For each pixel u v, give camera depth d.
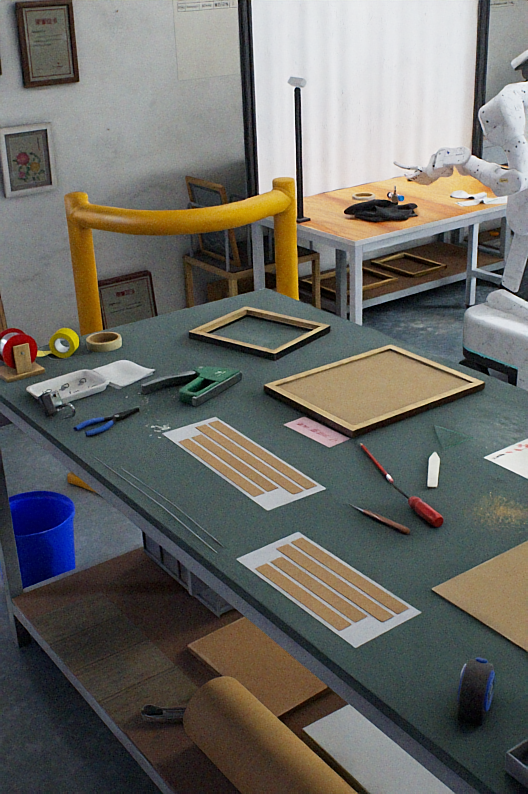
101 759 2.493
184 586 2.816
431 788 2.087
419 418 2.200
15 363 2.476
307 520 1.829
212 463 2.042
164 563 2.908
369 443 2.100
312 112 4.454
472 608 1.566
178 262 5.010
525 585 1.616
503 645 1.487
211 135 4.898
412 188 4.635
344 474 1.982
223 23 4.748
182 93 4.737
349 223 4.107
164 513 1.872
